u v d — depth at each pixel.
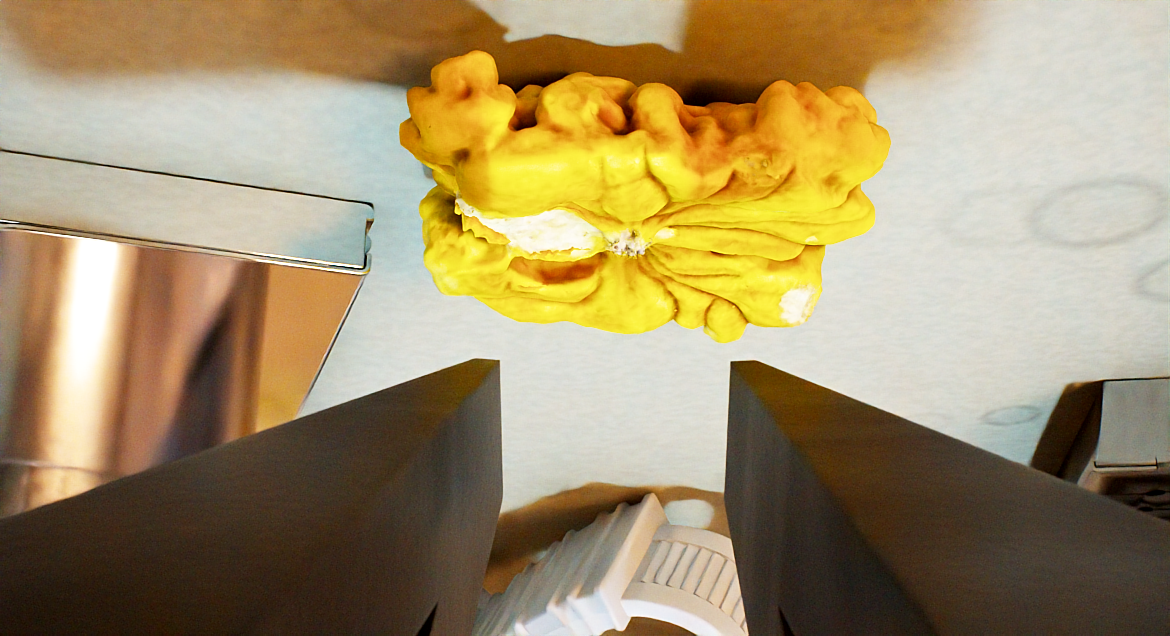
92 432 0.172
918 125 0.131
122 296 0.143
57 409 0.166
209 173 0.137
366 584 0.069
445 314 0.163
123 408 0.166
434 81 0.114
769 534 0.086
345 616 0.066
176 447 0.177
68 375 0.158
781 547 0.082
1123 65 0.124
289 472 0.072
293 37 0.120
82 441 0.175
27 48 0.121
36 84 0.125
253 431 0.172
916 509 0.067
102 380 0.160
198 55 0.122
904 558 0.061
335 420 0.081
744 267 0.131
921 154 0.135
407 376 0.177
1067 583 0.058
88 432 0.172
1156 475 0.173
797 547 0.078
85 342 0.151
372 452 0.076
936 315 0.164
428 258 0.128
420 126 0.114
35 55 0.122
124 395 0.163
